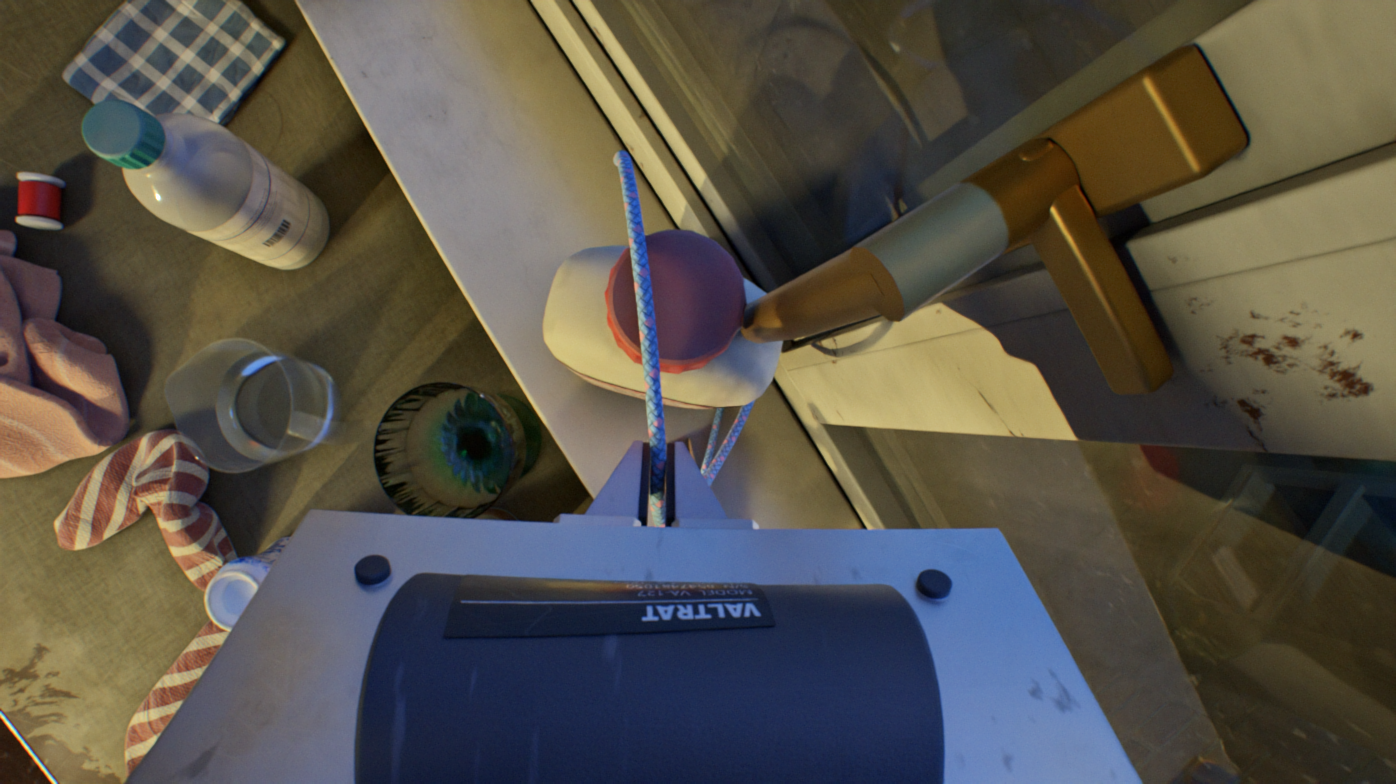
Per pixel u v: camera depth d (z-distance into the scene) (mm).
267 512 554
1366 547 1417
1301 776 910
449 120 390
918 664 79
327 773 77
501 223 394
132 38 534
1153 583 1679
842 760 73
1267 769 946
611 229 402
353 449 567
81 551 528
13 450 503
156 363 541
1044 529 1631
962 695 96
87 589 528
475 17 392
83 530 513
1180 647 1693
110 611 530
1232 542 1656
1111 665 1658
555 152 398
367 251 571
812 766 73
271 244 484
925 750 74
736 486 410
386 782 68
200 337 547
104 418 526
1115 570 1661
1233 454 1726
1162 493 1686
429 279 578
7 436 499
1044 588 1629
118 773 528
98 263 534
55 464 513
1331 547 1401
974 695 96
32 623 521
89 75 524
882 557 123
